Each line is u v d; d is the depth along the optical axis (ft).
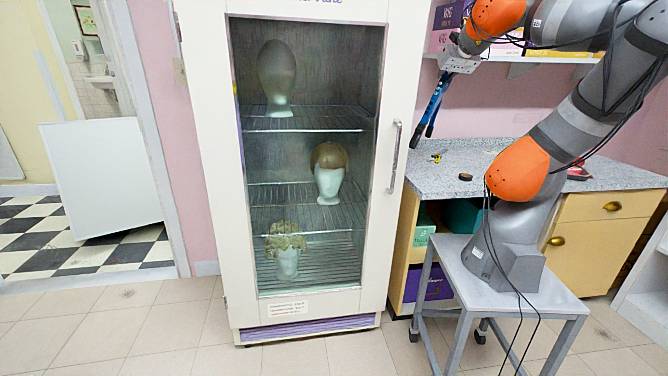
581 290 5.491
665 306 5.414
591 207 4.609
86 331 4.905
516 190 2.773
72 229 6.329
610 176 4.661
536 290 3.100
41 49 7.593
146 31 4.219
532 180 2.671
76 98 8.651
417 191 4.011
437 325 5.236
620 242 5.088
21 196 8.859
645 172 4.878
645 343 5.121
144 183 6.974
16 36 7.319
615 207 4.588
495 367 4.592
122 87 11.388
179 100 4.667
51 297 5.517
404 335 5.025
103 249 6.792
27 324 5.001
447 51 3.223
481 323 4.805
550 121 2.546
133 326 5.008
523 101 5.735
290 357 4.597
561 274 5.194
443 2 4.731
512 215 3.104
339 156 4.265
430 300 5.270
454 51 3.238
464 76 5.313
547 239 4.801
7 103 7.864
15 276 5.968
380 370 4.467
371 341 4.897
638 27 1.869
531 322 5.389
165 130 4.821
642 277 5.474
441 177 4.376
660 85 6.125
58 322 5.046
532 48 2.533
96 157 6.507
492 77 5.414
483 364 4.626
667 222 4.894
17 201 8.601
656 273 5.491
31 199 8.731
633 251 5.879
